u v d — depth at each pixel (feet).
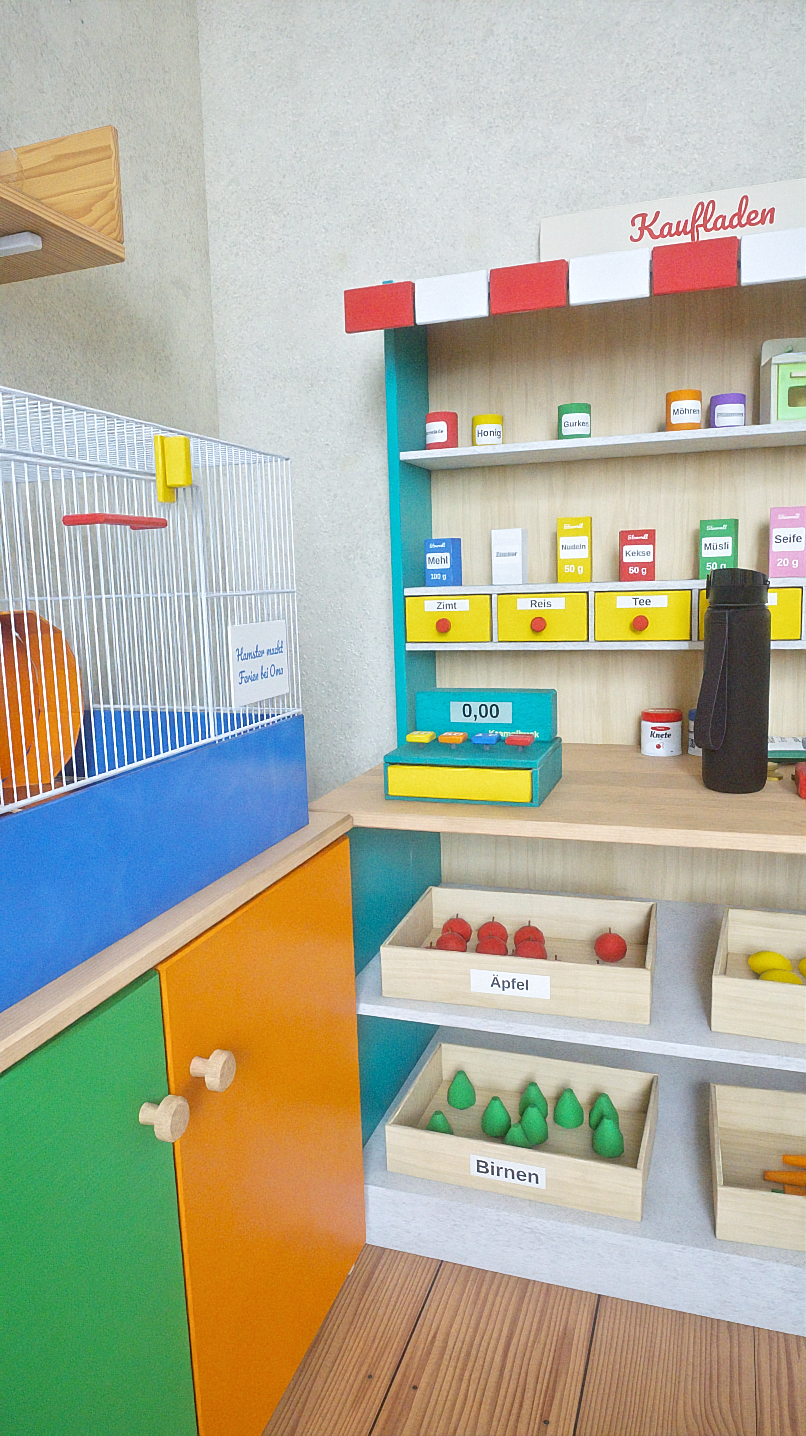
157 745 3.668
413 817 3.601
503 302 3.851
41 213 3.063
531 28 4.645
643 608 4.257
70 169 3.483
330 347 5.249
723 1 4.344
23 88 3.940
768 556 4.553
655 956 4.156
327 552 5.441
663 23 4.444
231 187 5.303
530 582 4.963
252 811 3.086
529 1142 4.073
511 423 4.871
